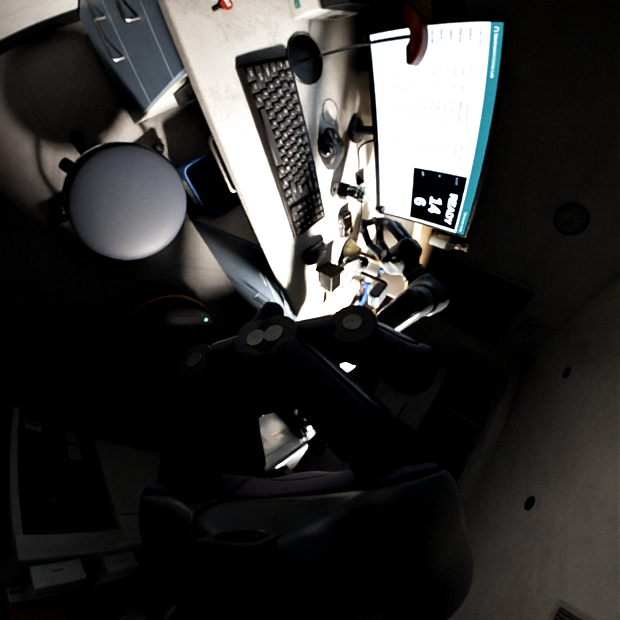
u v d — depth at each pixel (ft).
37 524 1.341
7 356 2.054
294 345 0.273
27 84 1.088
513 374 7.516
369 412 0.194
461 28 0.732
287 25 0.976
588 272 4.121
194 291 4.582
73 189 1.270
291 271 2.278
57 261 2.371
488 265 6.642
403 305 1.476
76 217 1.380
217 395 0.248
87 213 1.431
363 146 2.193
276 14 0.886
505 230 5.445
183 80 1.256
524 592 1.495
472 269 7.483
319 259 2.338
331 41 1.246
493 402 7.638
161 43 0.892
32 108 1.289
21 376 2.290
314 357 0.255
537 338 6.740
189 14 0.628
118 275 3.227
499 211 5.223
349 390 0.216
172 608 0.398
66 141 1.815
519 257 5.611
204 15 0.673
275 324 0.308
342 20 1.175
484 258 6.592
